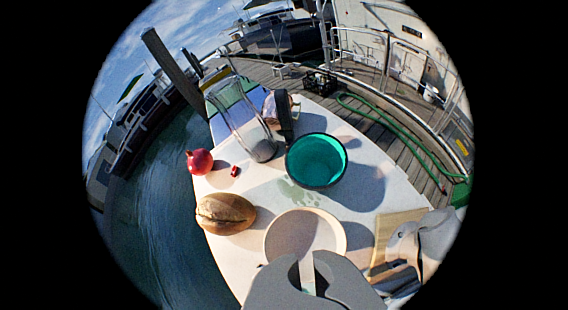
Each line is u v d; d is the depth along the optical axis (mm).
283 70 2036
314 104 393
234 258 209
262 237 225
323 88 1439
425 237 52
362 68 1785
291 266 70
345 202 216
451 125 444
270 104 302
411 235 96
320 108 376
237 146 383
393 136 984
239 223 207
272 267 71
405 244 95
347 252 163
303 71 2039
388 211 172
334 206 220
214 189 324
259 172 311
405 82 1260
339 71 1843
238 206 219
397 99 1188
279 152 325
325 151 245
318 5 988
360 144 267
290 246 191
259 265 183
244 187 301
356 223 187
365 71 1708
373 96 1176
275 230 191
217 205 209
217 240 241
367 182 219
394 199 177
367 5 762
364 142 266
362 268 132
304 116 366
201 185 346
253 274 181
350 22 1435
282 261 83
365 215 188
